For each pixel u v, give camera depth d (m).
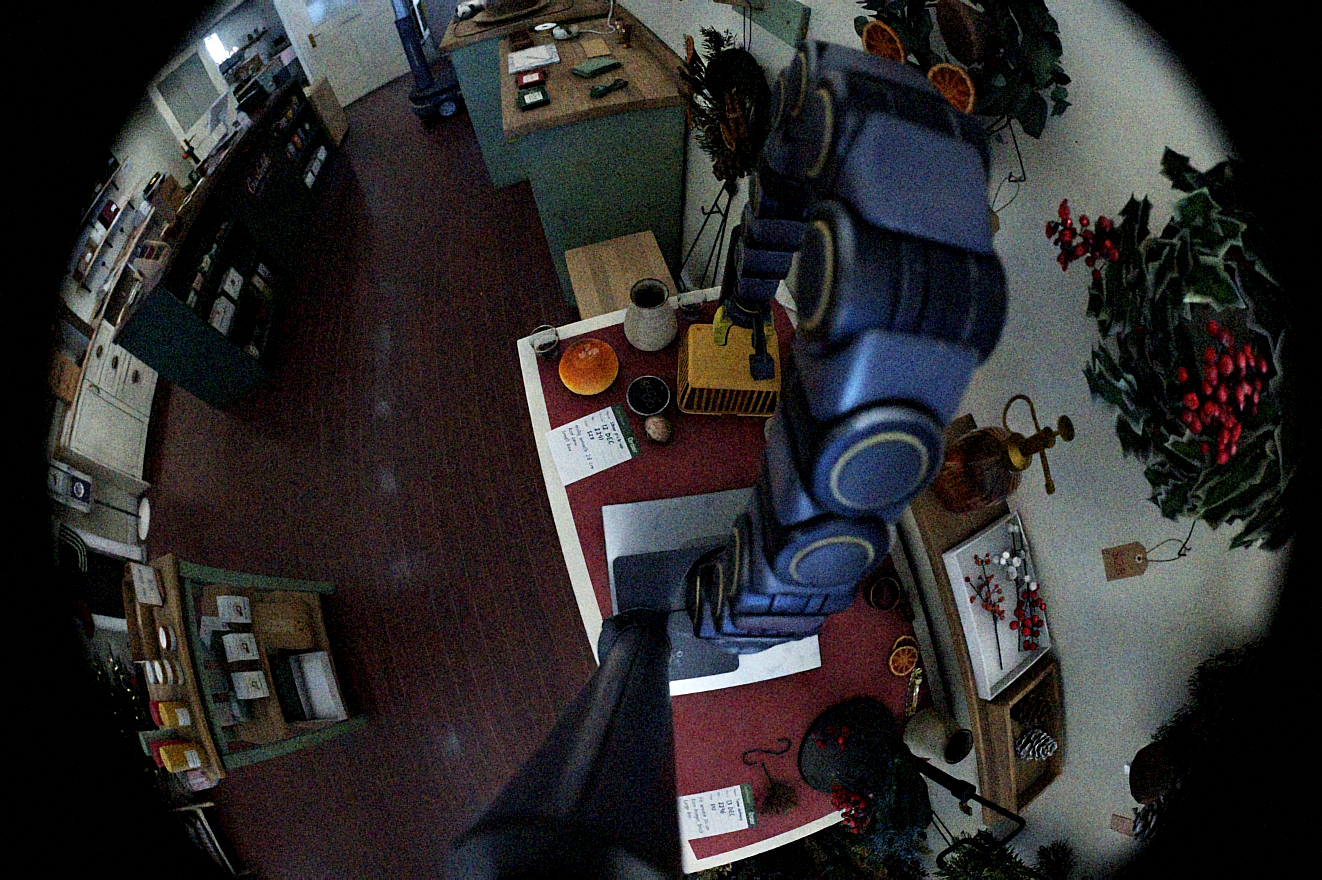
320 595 1.208
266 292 1.499
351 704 1.074
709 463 0.671
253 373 1.412
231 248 1.228
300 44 1.643
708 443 0.682
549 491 0.650
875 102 0.096
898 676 0.558
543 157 0.955
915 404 0.128
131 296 0.649
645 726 0.127
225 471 1.336
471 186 1.905
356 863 0.754
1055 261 0.259
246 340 1.405
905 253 0.103
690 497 0.636
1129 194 0.150
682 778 0.505
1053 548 0.334
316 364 1.537
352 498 1.346
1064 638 0.310
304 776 0.895
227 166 0.964
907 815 0.276
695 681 0.546
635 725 0.123
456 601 1.252
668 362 0.728
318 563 1.249
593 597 0.599
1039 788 0.248
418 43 1.638
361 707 1.076
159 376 1.448
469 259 1.720
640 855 0.051
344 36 1.834
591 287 1.114
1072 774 0.239
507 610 1.254
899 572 0.617
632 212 1.260
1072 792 0.225
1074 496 0.299
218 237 1.055
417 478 1.386
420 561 1.288
